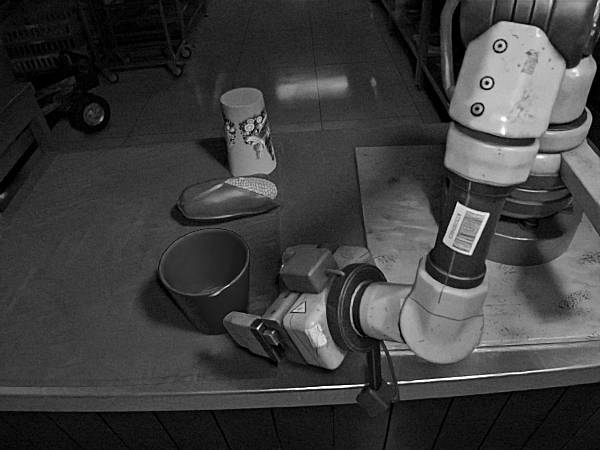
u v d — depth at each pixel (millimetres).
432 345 282
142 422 830
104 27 3667
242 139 669
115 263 591
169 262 475
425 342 283
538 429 906
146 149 808
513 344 457
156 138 2730
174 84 3333
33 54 3264
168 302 535
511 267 527
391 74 3203
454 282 261
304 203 660
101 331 508
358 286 335
